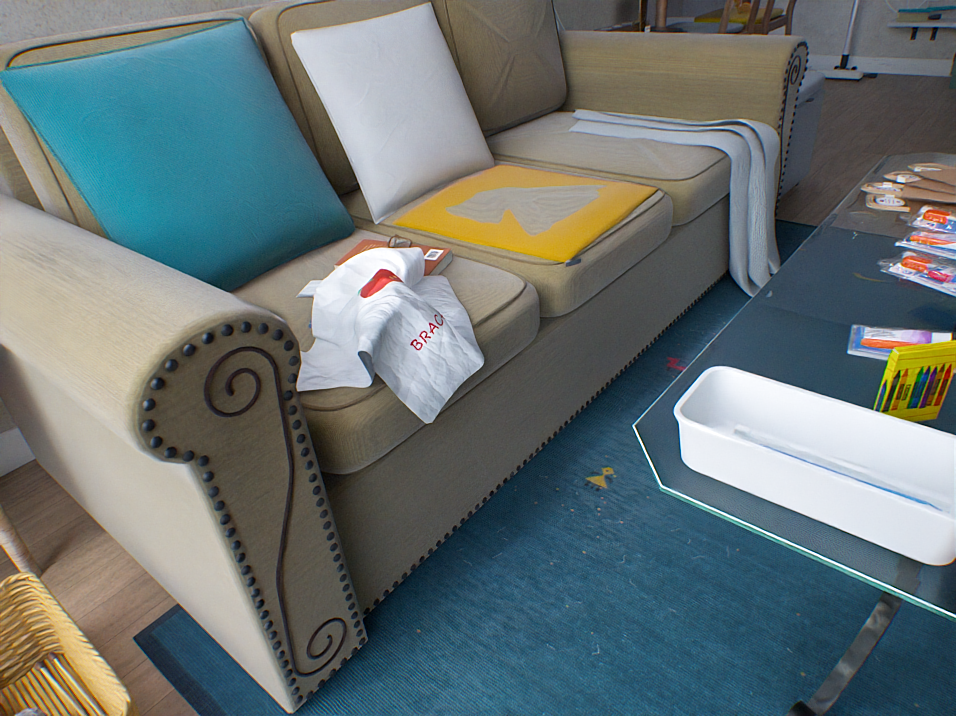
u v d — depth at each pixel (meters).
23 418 1.267
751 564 1.097
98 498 1.132
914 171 1.337
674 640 0.993
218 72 1.124
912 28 3.799
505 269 1.167
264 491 0.755
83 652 0.910
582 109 1.952
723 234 1.802
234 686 0.979
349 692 0.960
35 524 1.310
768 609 1.024
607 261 1.265
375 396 0.888
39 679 1.018
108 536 1.268
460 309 1.019
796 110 2.186
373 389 0.887
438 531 1.133
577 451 1.362
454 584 1.107
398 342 0.894
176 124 1.059
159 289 0.702
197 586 0.929
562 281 1.178
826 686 0.870
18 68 0.979
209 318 0.643
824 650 0.962
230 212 1.100
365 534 0.979
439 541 1.141
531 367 1.211
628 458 1.333
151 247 1.034
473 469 1.161
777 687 0.922
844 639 0.974
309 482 0.807
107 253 0.811
